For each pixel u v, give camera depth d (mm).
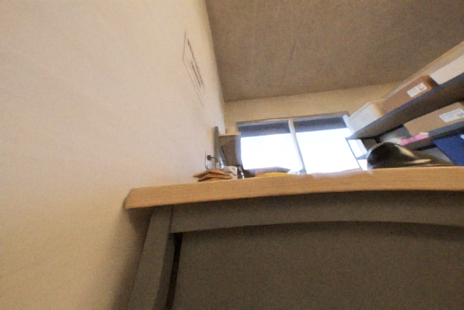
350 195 268
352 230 276
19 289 161
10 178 153
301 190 241
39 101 172
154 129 353
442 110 1380
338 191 255
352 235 273
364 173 250
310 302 240
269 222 253
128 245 259
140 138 301
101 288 222
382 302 242
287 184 247
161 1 486
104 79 241
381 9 1718
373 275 252
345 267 255
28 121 164
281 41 1822
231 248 270
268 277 251
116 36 280
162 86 413
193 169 614
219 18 1570
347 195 268
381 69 2419
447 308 244
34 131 166
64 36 205
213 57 1665
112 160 236
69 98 194
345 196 267
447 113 1359
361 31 1862
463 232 278
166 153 399
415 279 253
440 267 259
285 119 2512
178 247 432
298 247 267
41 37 186
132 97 292
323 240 270
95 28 245
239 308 239
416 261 261
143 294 221
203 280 254
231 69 2108
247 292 245
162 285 234
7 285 155
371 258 261
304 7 1571
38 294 171
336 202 263
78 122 199
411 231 277
